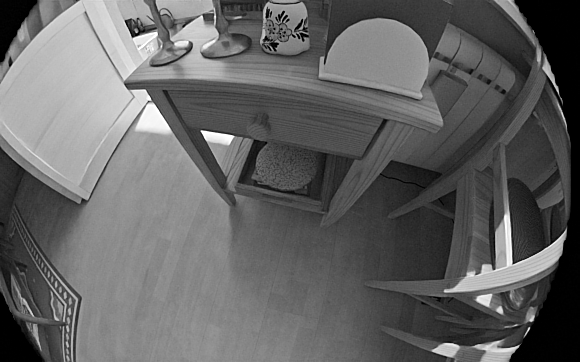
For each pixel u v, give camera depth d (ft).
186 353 1.704
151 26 6.625
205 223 2.504
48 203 2.695
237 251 2.325
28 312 0.984
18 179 2.972
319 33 0.890
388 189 2.625
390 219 2.417
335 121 0.842
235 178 2.059
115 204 2.664
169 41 0.807
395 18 0.433
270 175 1.879
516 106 0.591
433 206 1.759
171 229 2.470
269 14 0.638
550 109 0.372
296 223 2.467
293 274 2.174
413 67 0.531
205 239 2.402
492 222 0.833
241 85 0.697
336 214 1.817
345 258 2.227
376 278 2.078
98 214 2.582
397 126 0.732
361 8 0.442
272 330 1.870
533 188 1.548
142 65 0.847
